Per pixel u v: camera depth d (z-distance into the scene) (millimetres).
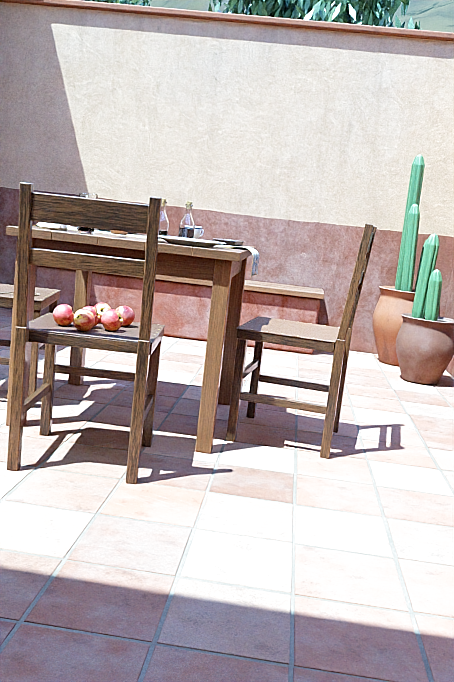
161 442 2681
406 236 4769
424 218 5100
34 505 2010
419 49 4929
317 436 2989
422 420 3453
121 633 1444
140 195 5280
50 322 2361
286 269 5255
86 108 5222
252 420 3123
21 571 1641
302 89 5048
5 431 2610
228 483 2337
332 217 5164
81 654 1362
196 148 5186
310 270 5238
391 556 1933
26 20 5168
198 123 5157
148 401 2480
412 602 1697
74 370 2572
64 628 1444
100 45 5142
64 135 5269
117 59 5145
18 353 2175
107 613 1510
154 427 2862
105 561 1731
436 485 2542
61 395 3182
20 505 1995
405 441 3062
